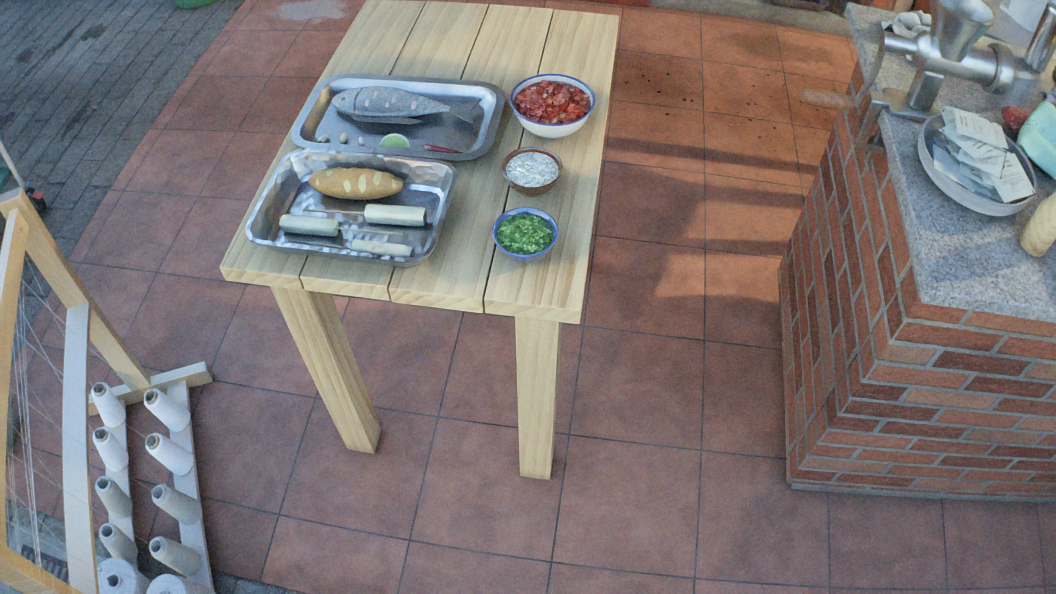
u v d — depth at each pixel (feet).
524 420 4.743
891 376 3.854
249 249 3.567
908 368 3.769
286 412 5.797
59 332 6.196
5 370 3.293
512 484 5.486
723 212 7.163
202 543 4.963
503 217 3.533
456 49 4.569
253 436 5.658
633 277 6.663
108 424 5.449
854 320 4.179
